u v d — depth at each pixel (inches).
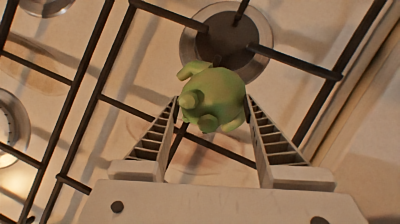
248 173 12.50
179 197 4.29
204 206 4.07
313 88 11.63
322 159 11.09
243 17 11.09
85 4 13.44
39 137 14.63
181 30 12.58
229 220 3.80
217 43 11.33
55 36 13.93
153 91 13.10
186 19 10.82
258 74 11.96
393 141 9.50
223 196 4.19
